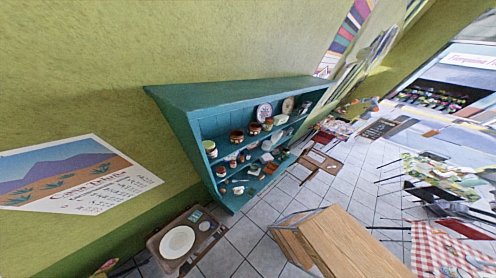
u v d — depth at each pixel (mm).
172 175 703
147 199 709
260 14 395
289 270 1340
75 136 309
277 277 1287
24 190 318
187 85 374
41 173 316
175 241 864
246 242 1482
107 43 244
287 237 1217
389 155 3378
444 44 2400
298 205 1928
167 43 301
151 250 804
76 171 365
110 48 250
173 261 789
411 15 1938
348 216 999
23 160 279
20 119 240
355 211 1973
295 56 670
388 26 1409
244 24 385
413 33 2526
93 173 402
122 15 233
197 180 971
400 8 1242
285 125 913
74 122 292
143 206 732
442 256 1046
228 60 434
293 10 463
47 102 247
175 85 360
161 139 484
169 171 659
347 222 961
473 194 1676
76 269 738
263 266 1338
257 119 798
